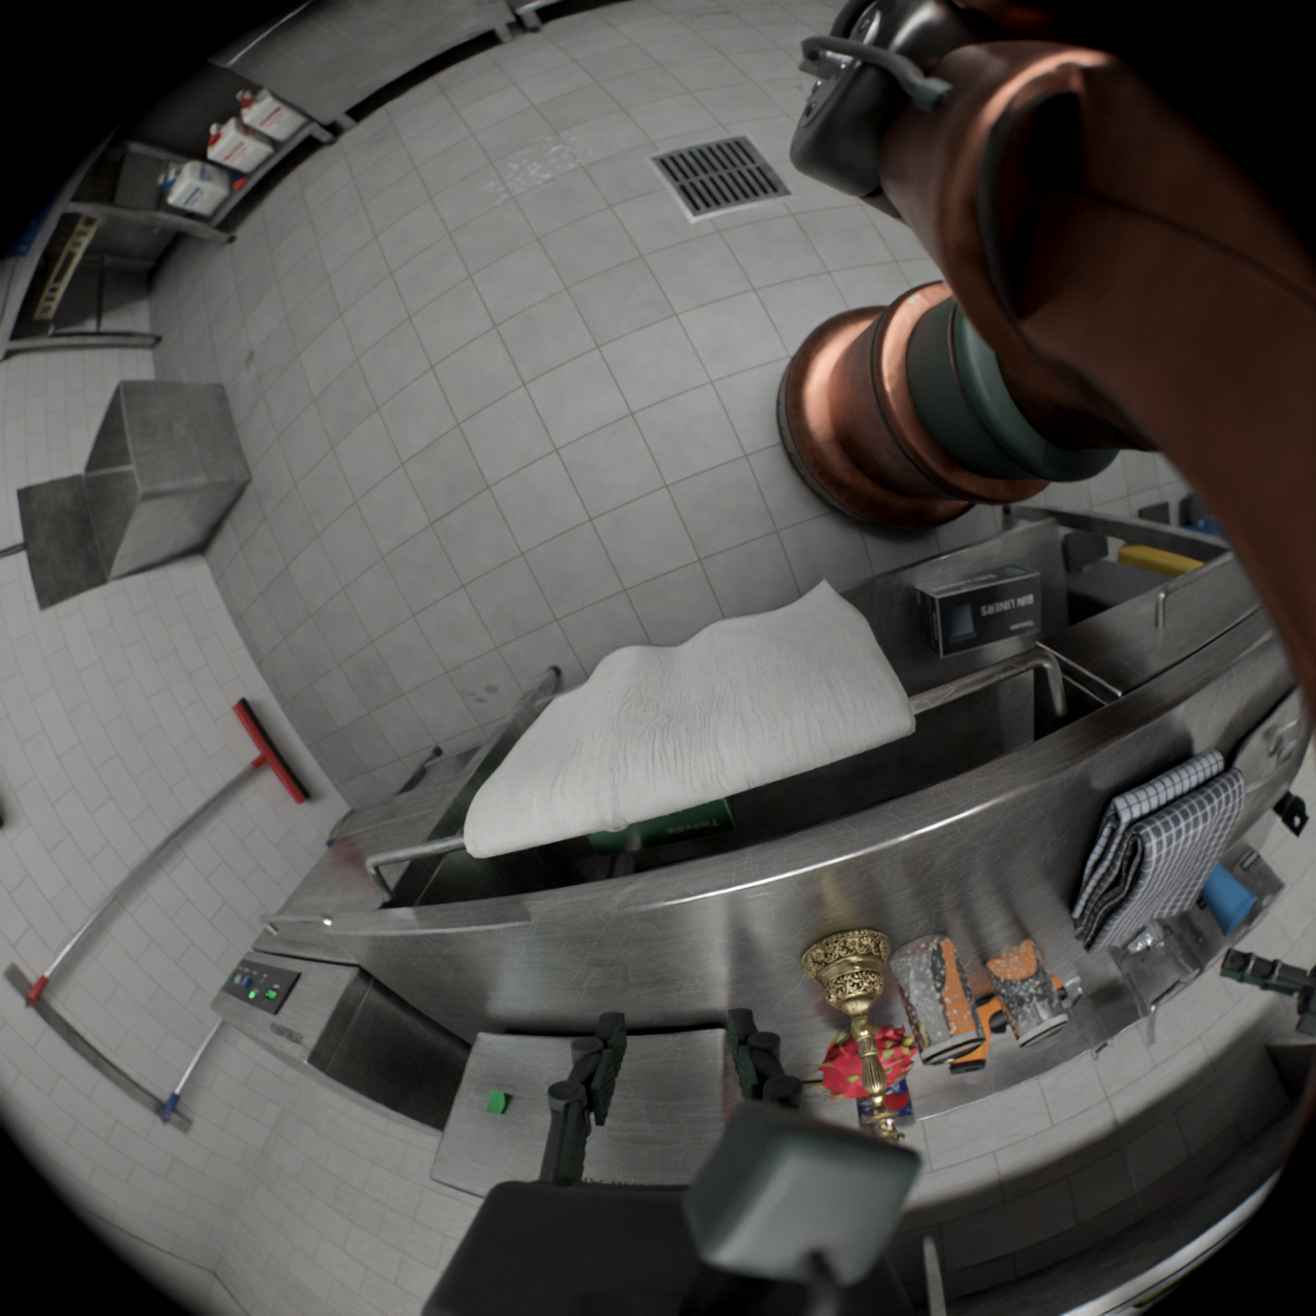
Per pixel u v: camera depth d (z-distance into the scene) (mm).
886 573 821
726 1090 291
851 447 693
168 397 587
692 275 737
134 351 562
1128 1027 306
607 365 856
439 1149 268
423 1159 519
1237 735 190
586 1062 151
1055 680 256
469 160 532
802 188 577
